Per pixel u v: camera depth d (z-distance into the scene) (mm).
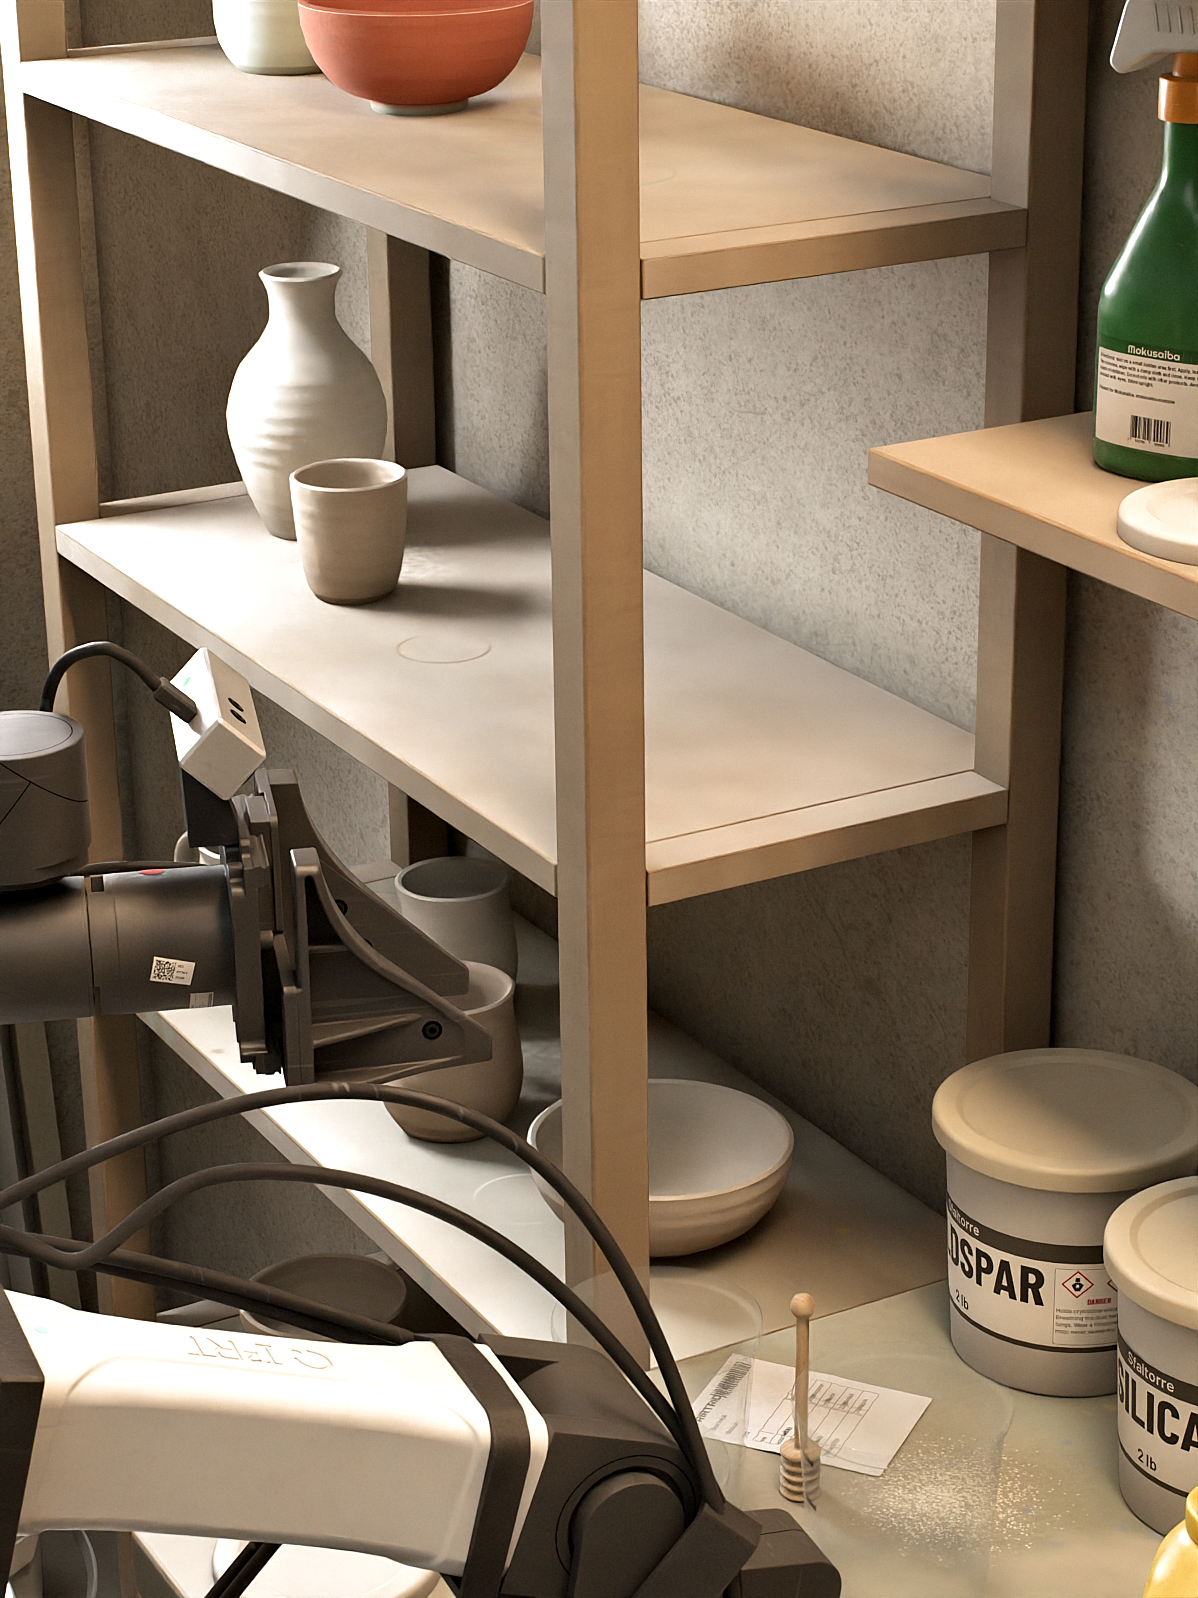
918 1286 1965
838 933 2110
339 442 2245
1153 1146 1700
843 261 1669
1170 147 1480
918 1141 2073
